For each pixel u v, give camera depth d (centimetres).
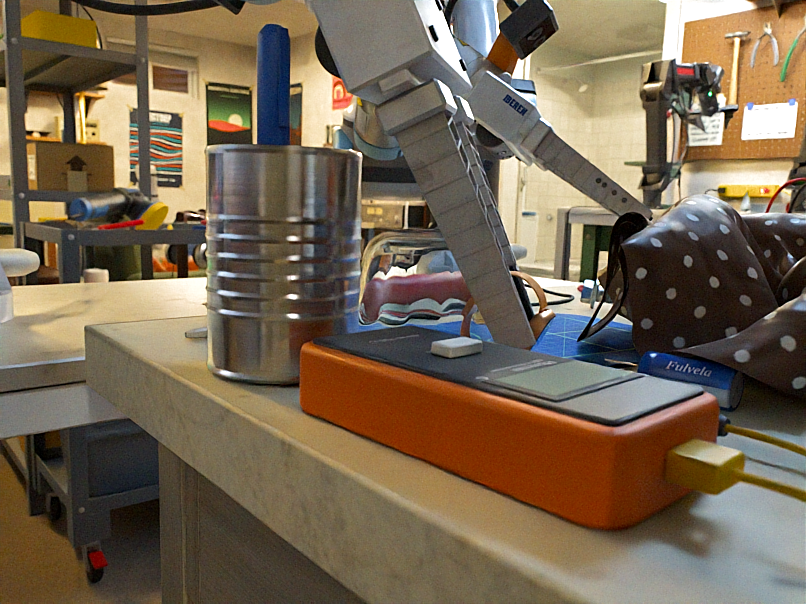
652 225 31.2
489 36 72.8
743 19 278.1
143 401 32.4
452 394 18.9
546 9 56.4
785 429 24.3
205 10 476.2
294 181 26.6
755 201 281.6
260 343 27.5
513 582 14.6
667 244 30.2
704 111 236.1
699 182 299.2
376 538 18.4
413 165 27.4
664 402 17.7
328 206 27.4
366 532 18.8
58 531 180.4
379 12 24.7
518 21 57.2
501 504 17.5
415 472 19.4
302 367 24.1
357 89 25.4
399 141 27.1
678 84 212.7
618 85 564.1
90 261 266.9
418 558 17.1
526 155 60.5
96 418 45.6
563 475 16.4
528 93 69.9
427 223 389.8
